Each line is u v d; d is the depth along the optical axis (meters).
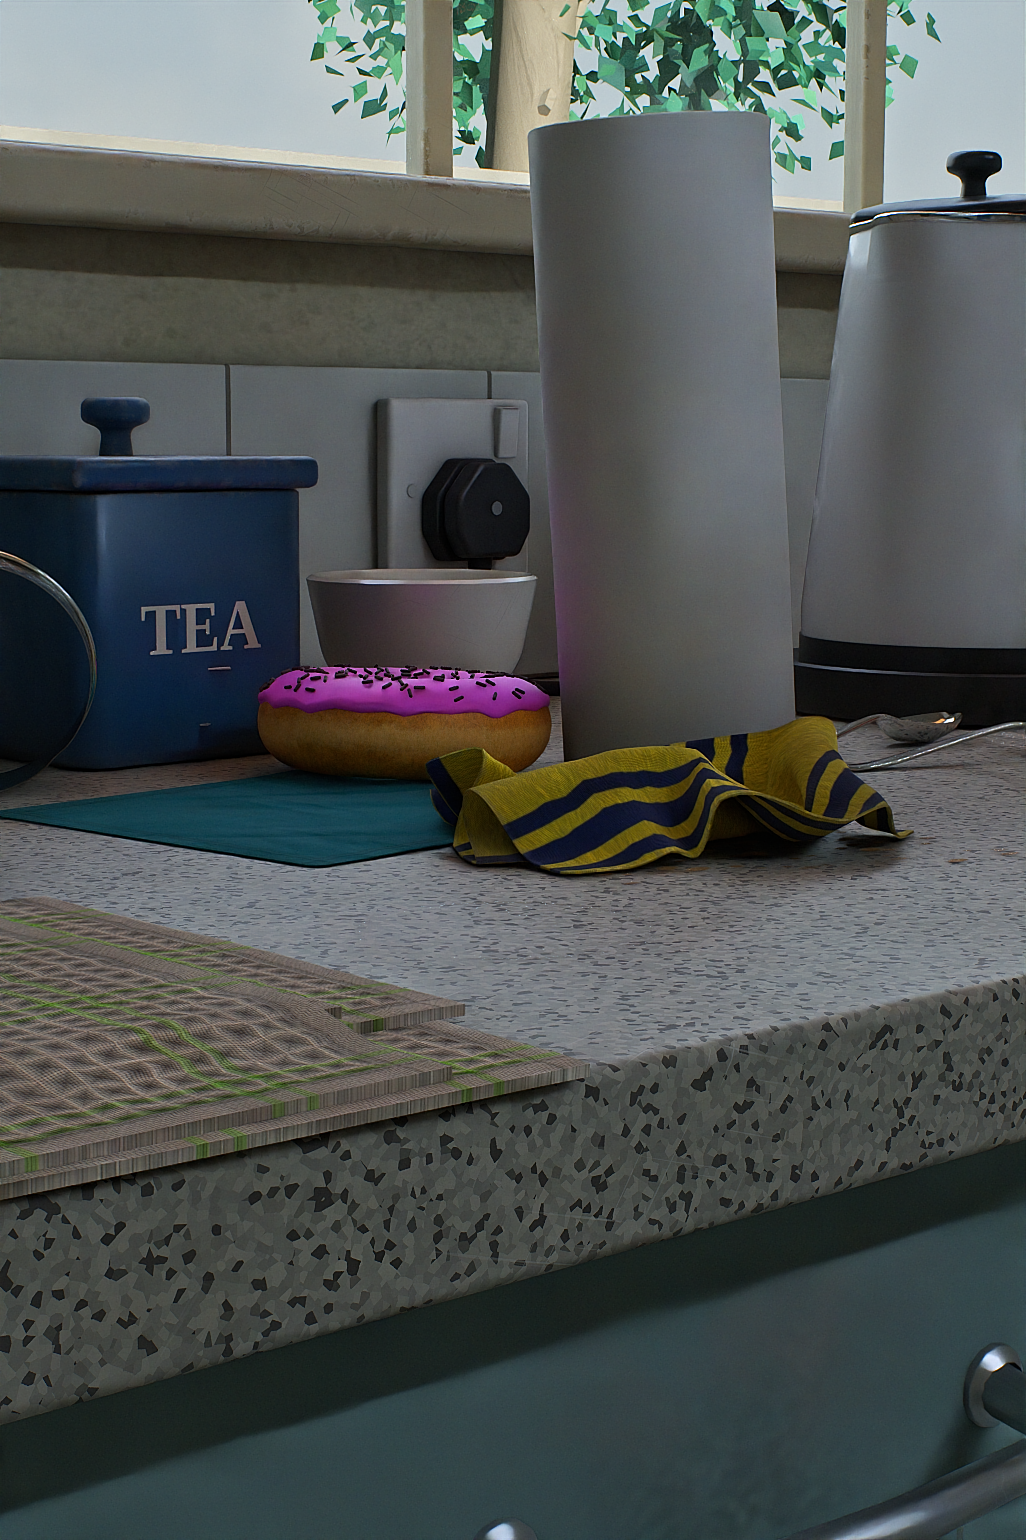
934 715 1.026
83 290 1.099
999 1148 0.628
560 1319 0.536
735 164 0.857
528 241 1.213
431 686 0.871
